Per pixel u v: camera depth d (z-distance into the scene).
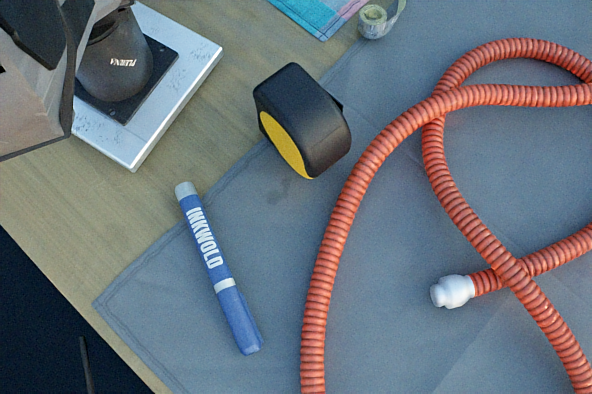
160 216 0.466
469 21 0.518
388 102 0.493
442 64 0.504
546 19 0.519
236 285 0.447
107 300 0.444
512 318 0.435
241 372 0.426
